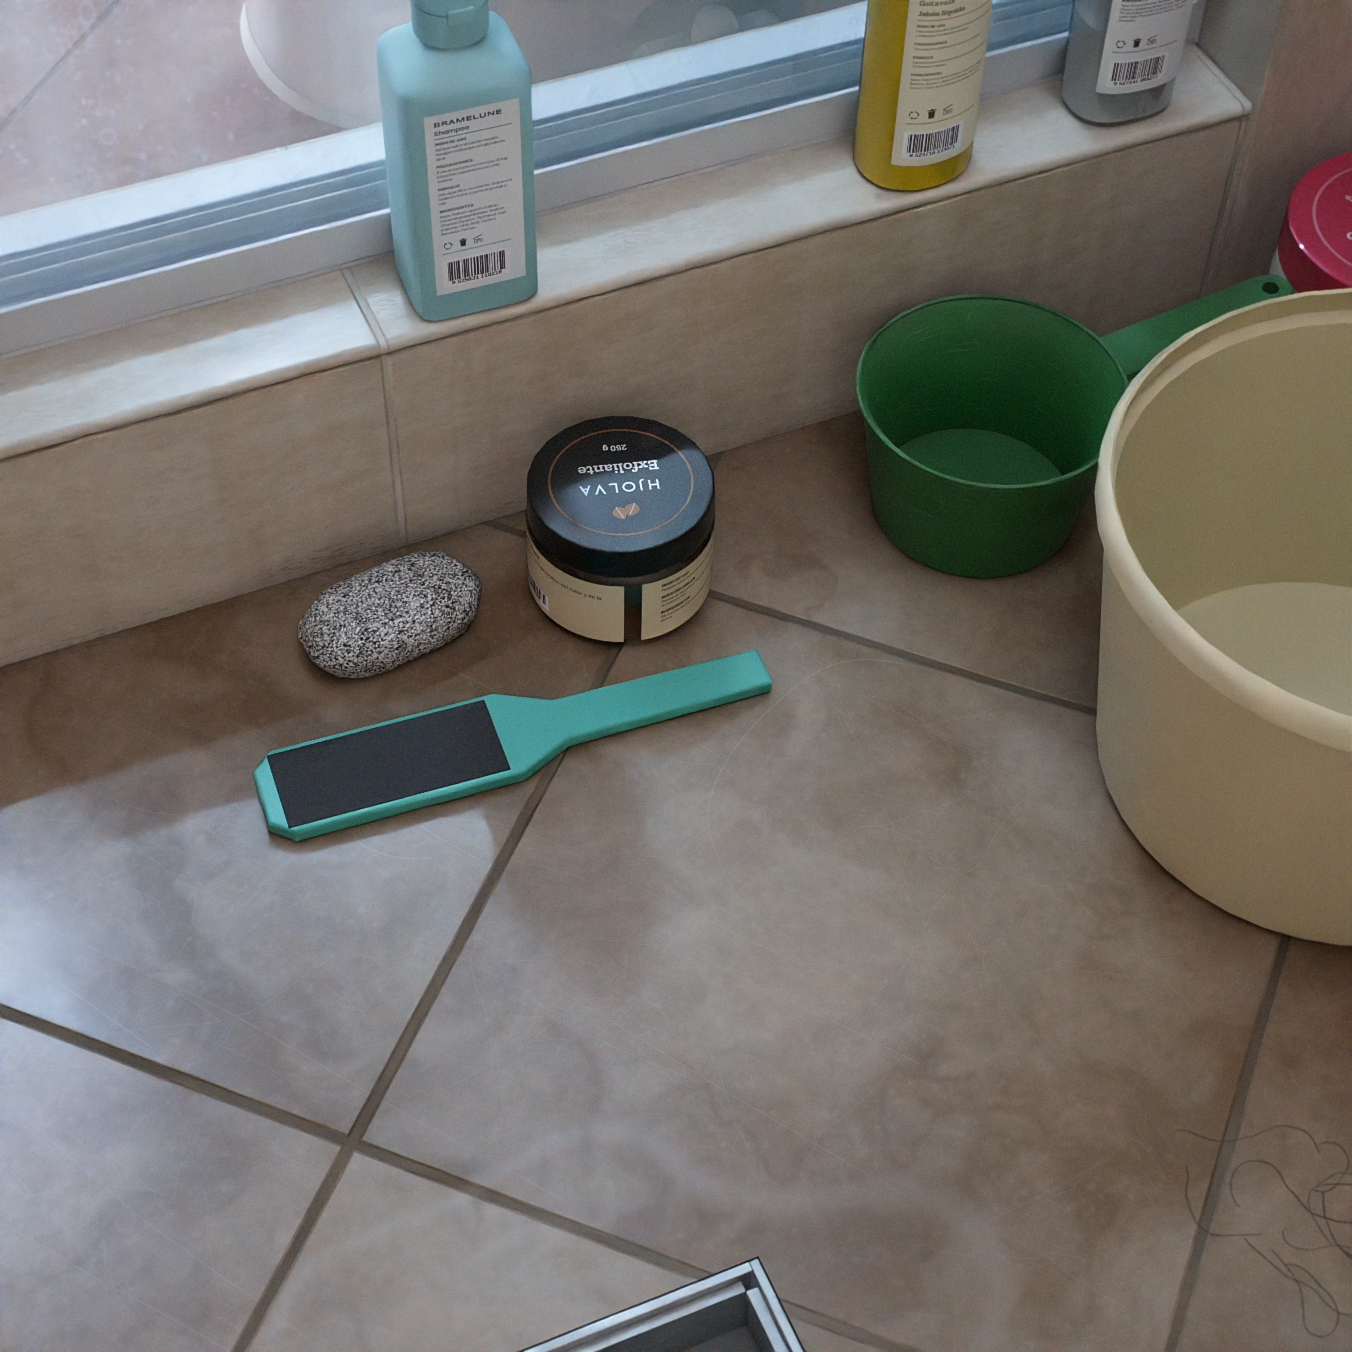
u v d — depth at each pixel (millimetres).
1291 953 1052
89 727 1118
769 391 1217
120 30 1577
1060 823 1095
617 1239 965
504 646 1153
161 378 1072
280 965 1041
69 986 1032
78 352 1082
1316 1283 956
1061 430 1217
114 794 1095
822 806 1099
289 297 1107
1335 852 985
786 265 1156
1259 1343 940
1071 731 1128
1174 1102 1006
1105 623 1035
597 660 1149
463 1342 937
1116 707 1045
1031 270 1231
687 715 1130
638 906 1063
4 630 1123
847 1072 1014
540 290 1113
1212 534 1141
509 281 1093
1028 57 1199
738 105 1182
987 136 1189
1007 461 1232
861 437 1244
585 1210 973
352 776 1092
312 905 1060
